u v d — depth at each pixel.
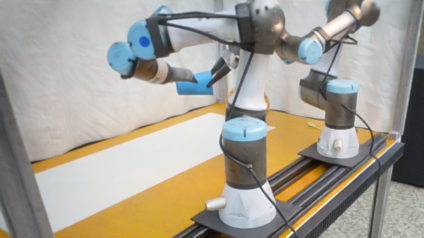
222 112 1.706
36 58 1.155
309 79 1.182
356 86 1.075
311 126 1.526
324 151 1.148
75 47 1.242
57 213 0.950
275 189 1.030
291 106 1.674
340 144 1.095
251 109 0.834
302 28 1.504
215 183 1.097
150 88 1.508
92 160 1.237
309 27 1.490
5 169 0.351
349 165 1.094
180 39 0.689
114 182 1.099
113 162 1.223
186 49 1.628
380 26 1.344
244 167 0.756
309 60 0.993
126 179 1.116
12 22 1.080
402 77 1.321
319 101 1.143
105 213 0.952
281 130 1.496
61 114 1.265
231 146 0.752
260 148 0.762
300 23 1.501
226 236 0.866
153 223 0.912
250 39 0.695
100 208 0.972
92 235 0.868
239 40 0.705
